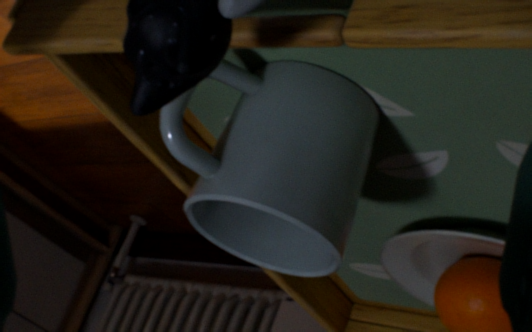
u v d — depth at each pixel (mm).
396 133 435
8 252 106
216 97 472
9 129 2248
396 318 669
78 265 2556
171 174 507
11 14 406
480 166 433
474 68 363
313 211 376
